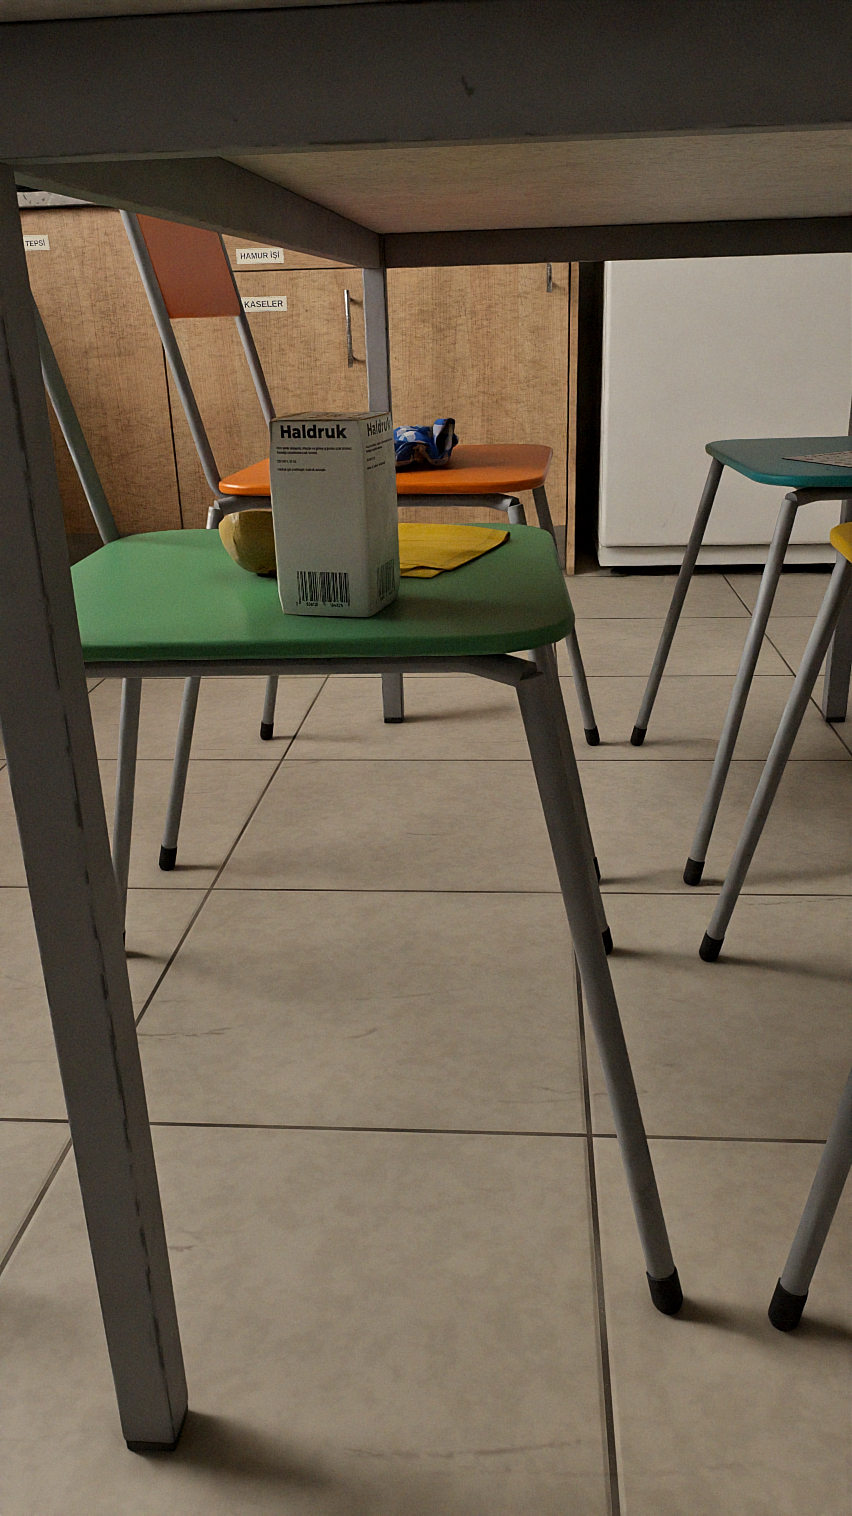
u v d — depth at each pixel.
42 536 0.495
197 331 2.761
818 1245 0.734
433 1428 0.697
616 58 0.417
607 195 1.177
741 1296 0.783
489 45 0.419
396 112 0.429
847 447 1.440
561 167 0.929
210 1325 0.773
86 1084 0.593
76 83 0.433
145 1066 1.044
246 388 2.799
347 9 0.418
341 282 2.697
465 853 1.434
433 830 1.500
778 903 1.292
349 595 0.700
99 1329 0.773
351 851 1.449
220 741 1.839
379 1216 0.862
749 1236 0.833
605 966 0.709
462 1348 0.750
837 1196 0.725
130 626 0.703
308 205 1.118
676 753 1.732
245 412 2.820
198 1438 0.695
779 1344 0.746
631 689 2.026
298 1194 0.886
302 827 1.521
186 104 0.433
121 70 0.431
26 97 0.436
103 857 0.567
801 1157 0.908
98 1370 0.743
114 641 0.672
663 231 1.608
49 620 0.505
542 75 0.421
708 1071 1.013
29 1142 0.951
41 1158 0.933
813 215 1.548
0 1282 0.813
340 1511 0.651
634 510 2.761
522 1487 0.661
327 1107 0.982
